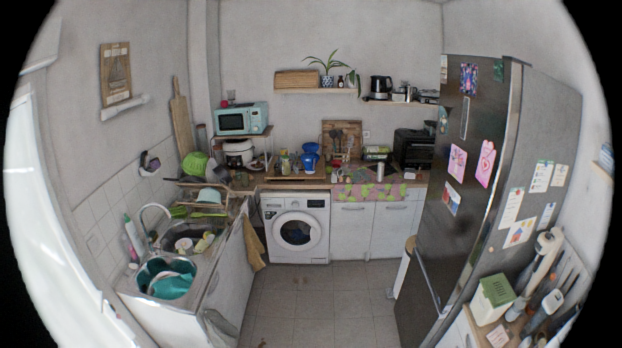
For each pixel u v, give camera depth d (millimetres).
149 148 1585
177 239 1699
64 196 751
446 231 1126
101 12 800
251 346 1642
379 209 2260
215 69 2267
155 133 1654
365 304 2035
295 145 2700
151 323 1152
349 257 2573
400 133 2385
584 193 587
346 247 2451
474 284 955
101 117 1037
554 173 701
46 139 611
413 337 1327
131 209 1352
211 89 2220
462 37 1757
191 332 1116
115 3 891
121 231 1225
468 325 895
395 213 2273
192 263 1354
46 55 435
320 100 2497
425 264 1352
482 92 782
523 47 982
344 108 2520
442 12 2005
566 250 680
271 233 2389
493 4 1139
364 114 2534
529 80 571
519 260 904
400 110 2495
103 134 1083
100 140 1060
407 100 2259
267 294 2176
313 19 2162
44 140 597
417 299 1395
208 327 1112
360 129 2565
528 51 943
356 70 2356
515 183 731
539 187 732
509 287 795
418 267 1458
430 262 1283
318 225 2283
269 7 2117
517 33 995
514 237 838
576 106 559
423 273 1364
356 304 2044
